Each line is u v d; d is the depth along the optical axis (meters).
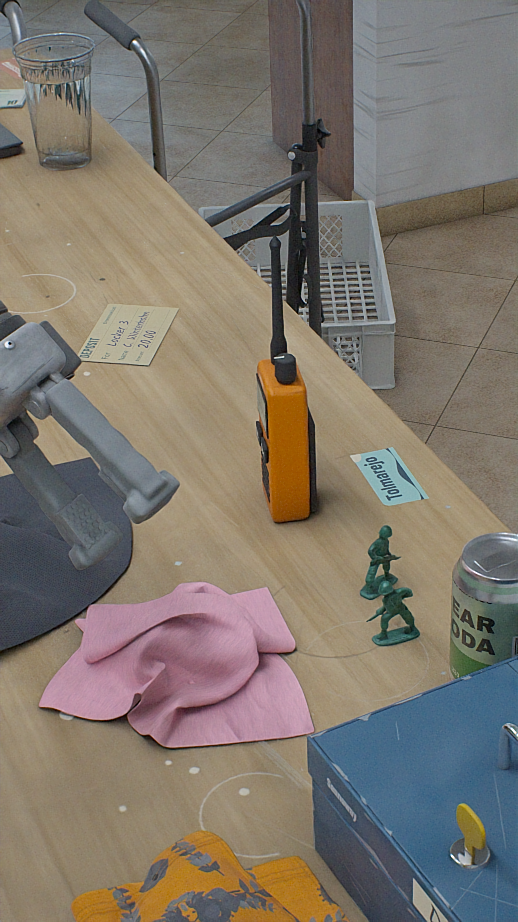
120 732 1.144
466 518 1.347
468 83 3.838
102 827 1.068
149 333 1.633
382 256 3.511
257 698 1.164
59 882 1.029
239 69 4.972
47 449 1.459
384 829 0.931
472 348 3.468
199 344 1.612
